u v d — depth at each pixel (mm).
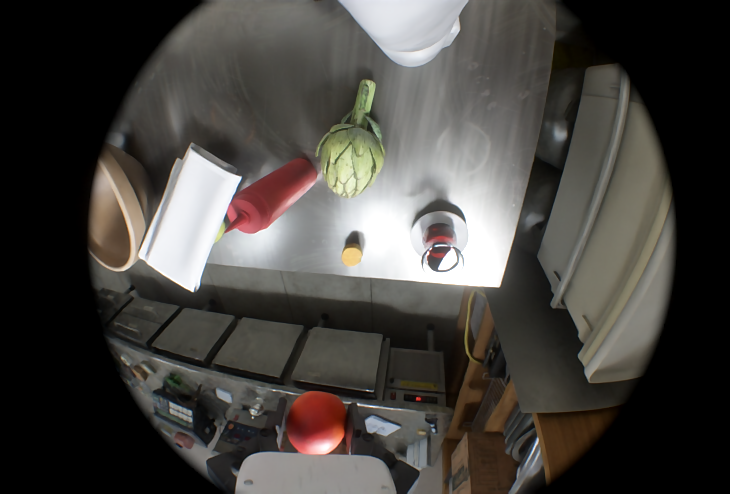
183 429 1494
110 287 2336
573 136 699
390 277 519
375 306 1862
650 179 410
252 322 1669
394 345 2050
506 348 735
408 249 480
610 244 535
